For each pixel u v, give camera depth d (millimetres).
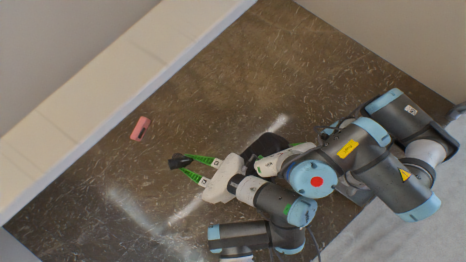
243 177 663
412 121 623
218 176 687
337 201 1027
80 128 185
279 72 1104
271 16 1139
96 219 1043
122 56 191
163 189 1052
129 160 1072
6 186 181
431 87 1066
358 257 1673
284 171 535
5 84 718
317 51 1112
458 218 1688
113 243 1029
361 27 1031
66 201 1057
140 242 1027
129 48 192
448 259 1656
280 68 1106
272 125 1074
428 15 820
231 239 626
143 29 194
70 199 1057
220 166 698
